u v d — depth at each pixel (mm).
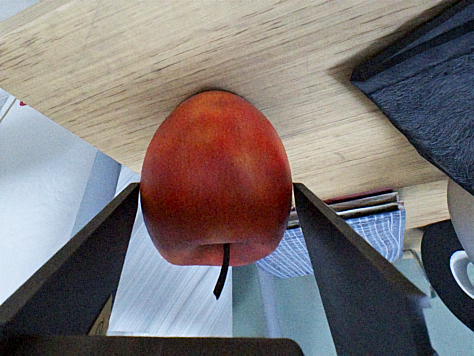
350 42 116
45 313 50
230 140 95
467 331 311
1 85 123
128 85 127
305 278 405
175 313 311
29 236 208
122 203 93
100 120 144
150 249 310
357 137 167
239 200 85
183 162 93
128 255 272
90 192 187
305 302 387
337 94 139
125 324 261
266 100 139
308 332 365
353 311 64
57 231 211
